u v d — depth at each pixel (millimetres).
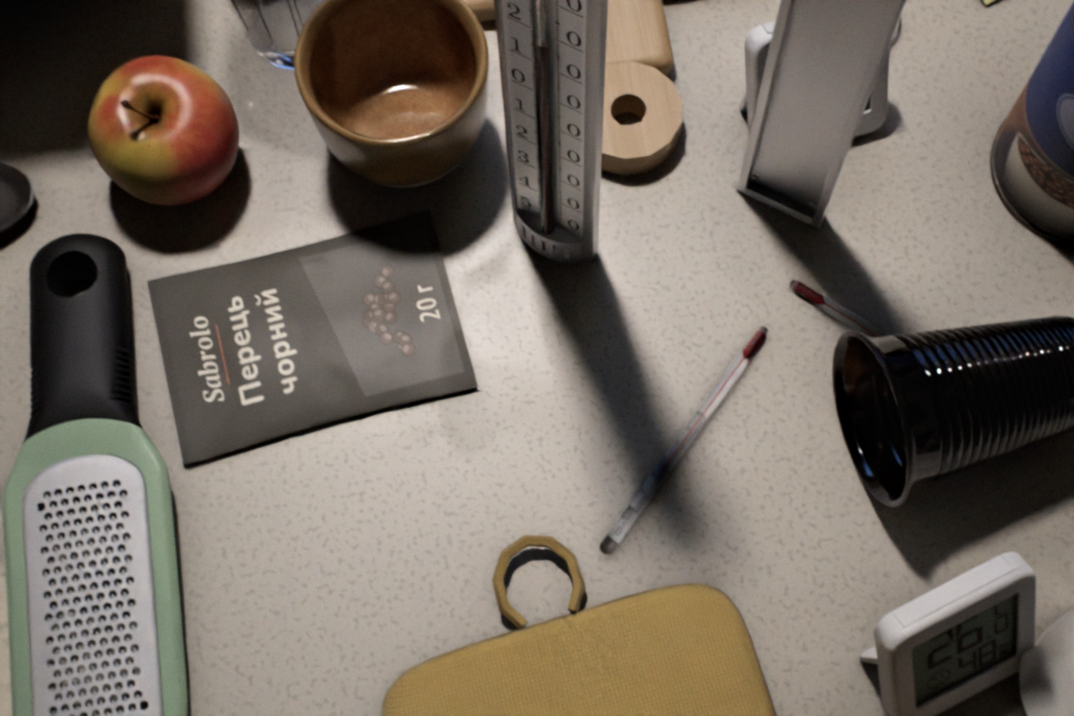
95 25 692
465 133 618
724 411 622
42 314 619
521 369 630
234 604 598
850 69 545
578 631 578
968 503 607
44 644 577
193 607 597
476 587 598
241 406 622
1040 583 596
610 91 658
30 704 573
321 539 606
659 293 641
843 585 596
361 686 585
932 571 598
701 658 574
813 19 531
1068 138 586
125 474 594
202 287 641
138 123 615
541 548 603
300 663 589
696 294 641
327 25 626
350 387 623
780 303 639
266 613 596
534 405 625
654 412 623
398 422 623
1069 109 576
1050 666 581
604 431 620
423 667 576
